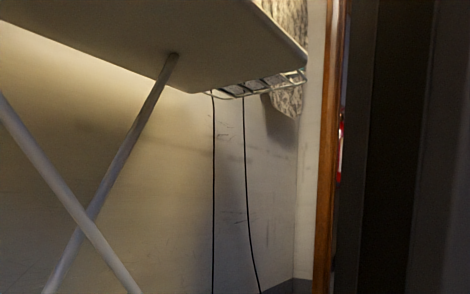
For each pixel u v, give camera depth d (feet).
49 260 2.564
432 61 1.350
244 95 3.617
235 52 2.517
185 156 3.704
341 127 6.823
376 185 1.755
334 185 6.098
